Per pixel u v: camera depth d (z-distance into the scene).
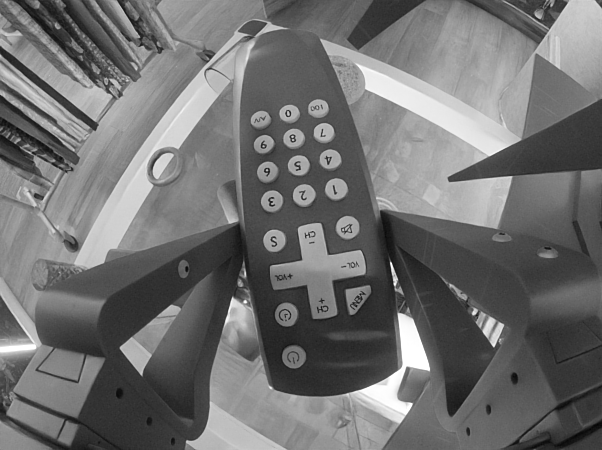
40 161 1.484
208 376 0.076
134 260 0.063
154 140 0.329
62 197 1.392
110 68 1.014
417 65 1.330
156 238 1.270
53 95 0.841
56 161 1.015
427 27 1.385
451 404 0.061
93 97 1.528
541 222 0.240
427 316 0.074
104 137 1.435
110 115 1.466
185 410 0.066
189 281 0.070
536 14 1.185
